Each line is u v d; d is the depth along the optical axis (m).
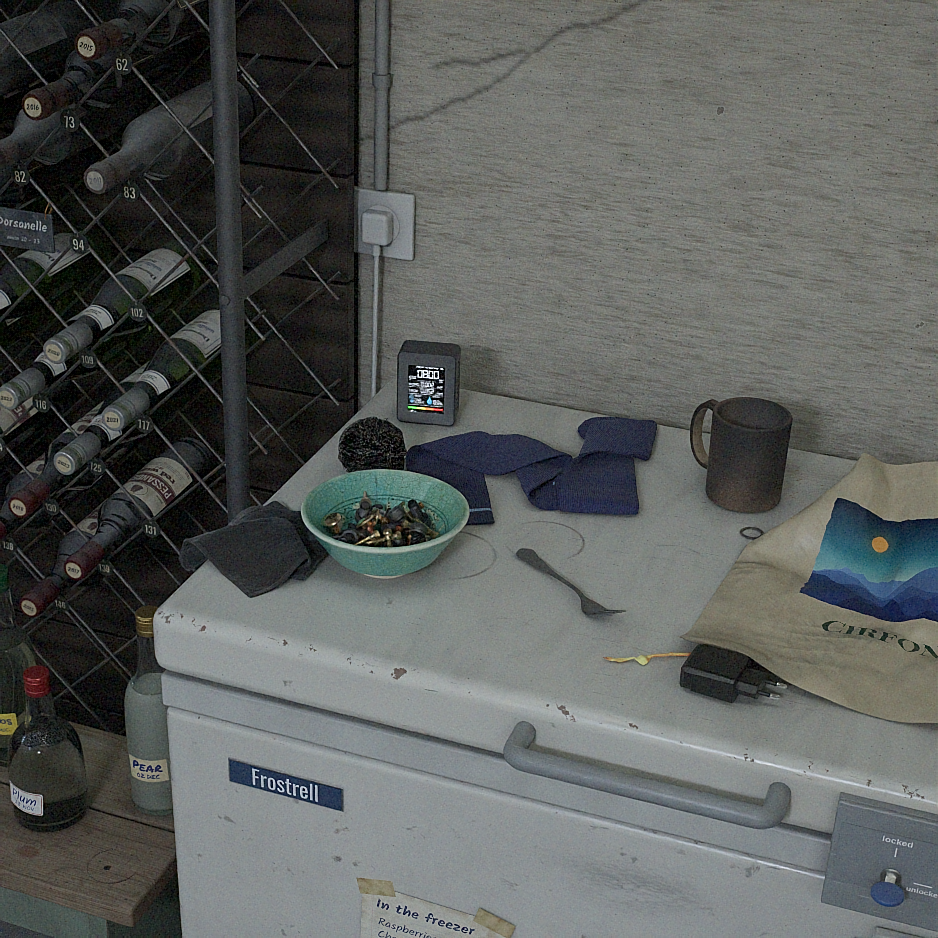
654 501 1.717
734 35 1.776
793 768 1.328
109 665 2.437
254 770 1.547
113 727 2.489
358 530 1.568
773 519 1.690
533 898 1.495
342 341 2.056
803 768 1.326
